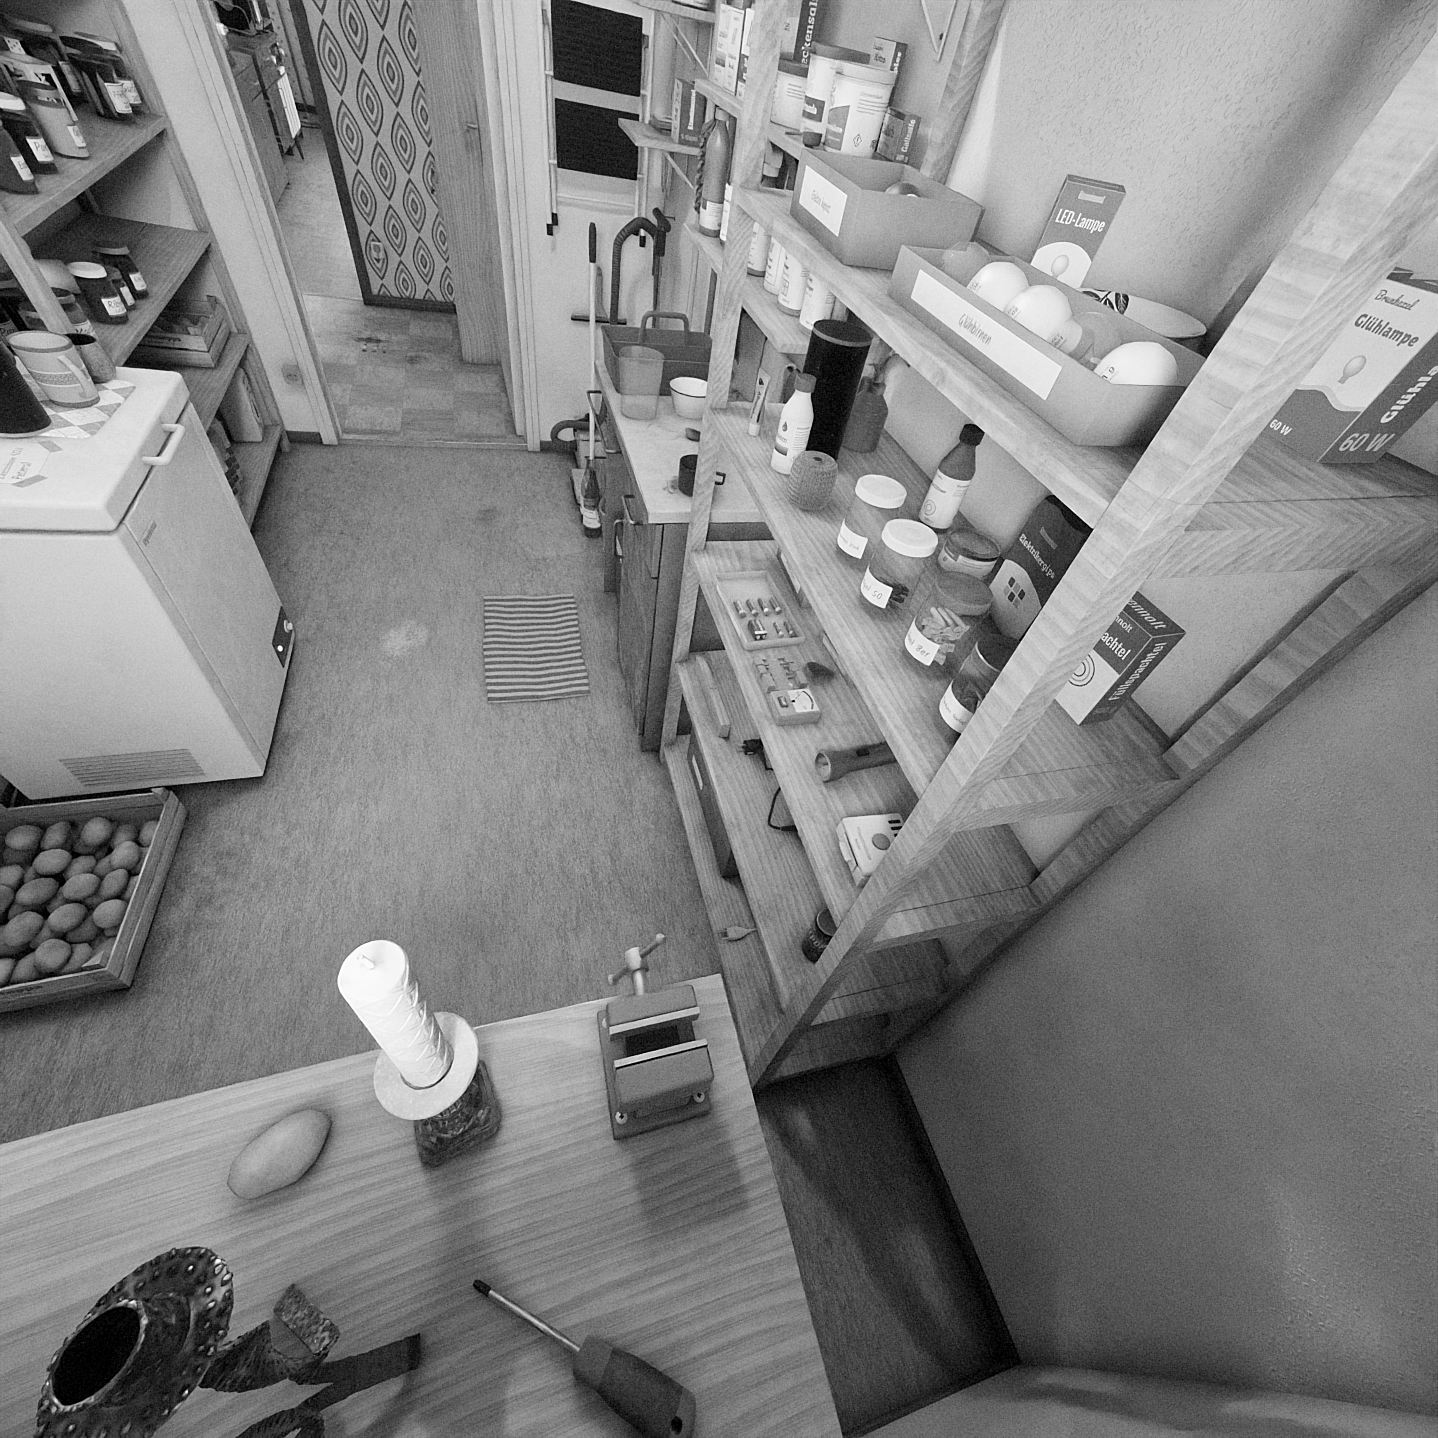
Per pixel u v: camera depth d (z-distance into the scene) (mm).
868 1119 1495
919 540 821
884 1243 1349
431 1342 539
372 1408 514
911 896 977
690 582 1580
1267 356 362
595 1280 576
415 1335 528
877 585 857
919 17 1152
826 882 970
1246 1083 775
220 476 1744
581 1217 602
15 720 1495
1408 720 607
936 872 1012
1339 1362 733
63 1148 588
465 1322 548
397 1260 567
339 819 1793
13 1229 554
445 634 2342
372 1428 508
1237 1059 781
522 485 3096
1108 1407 897
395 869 1721
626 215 2741
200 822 1729
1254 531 466
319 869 1690
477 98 2945
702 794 1855
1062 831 990
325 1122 602
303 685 2087
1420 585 579
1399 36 595
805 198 902
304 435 3017
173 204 2406
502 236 2800
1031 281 734
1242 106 699
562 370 3100
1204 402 393
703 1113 664
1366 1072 668
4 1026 1383
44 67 1903
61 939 1476
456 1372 530
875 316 707
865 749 1104
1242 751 737
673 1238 603
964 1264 1349
